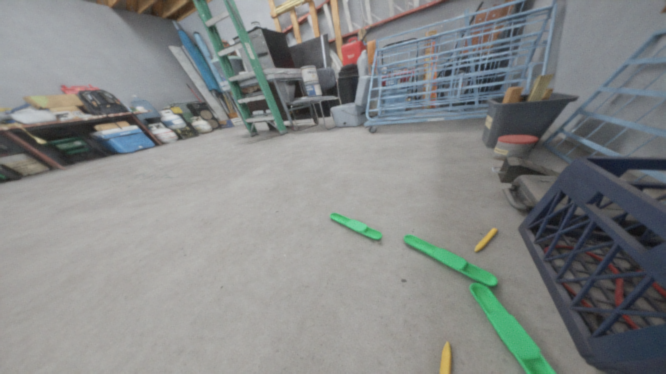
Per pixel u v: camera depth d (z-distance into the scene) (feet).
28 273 2.020
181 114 12.372
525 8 5.632
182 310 1.366
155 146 10.903
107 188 4.517
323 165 3.719
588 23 2.988
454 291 1.205
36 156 8.708
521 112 2.651
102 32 9.886
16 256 2.364
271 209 2.477
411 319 1.100
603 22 2.700
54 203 4.077
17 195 5.215
